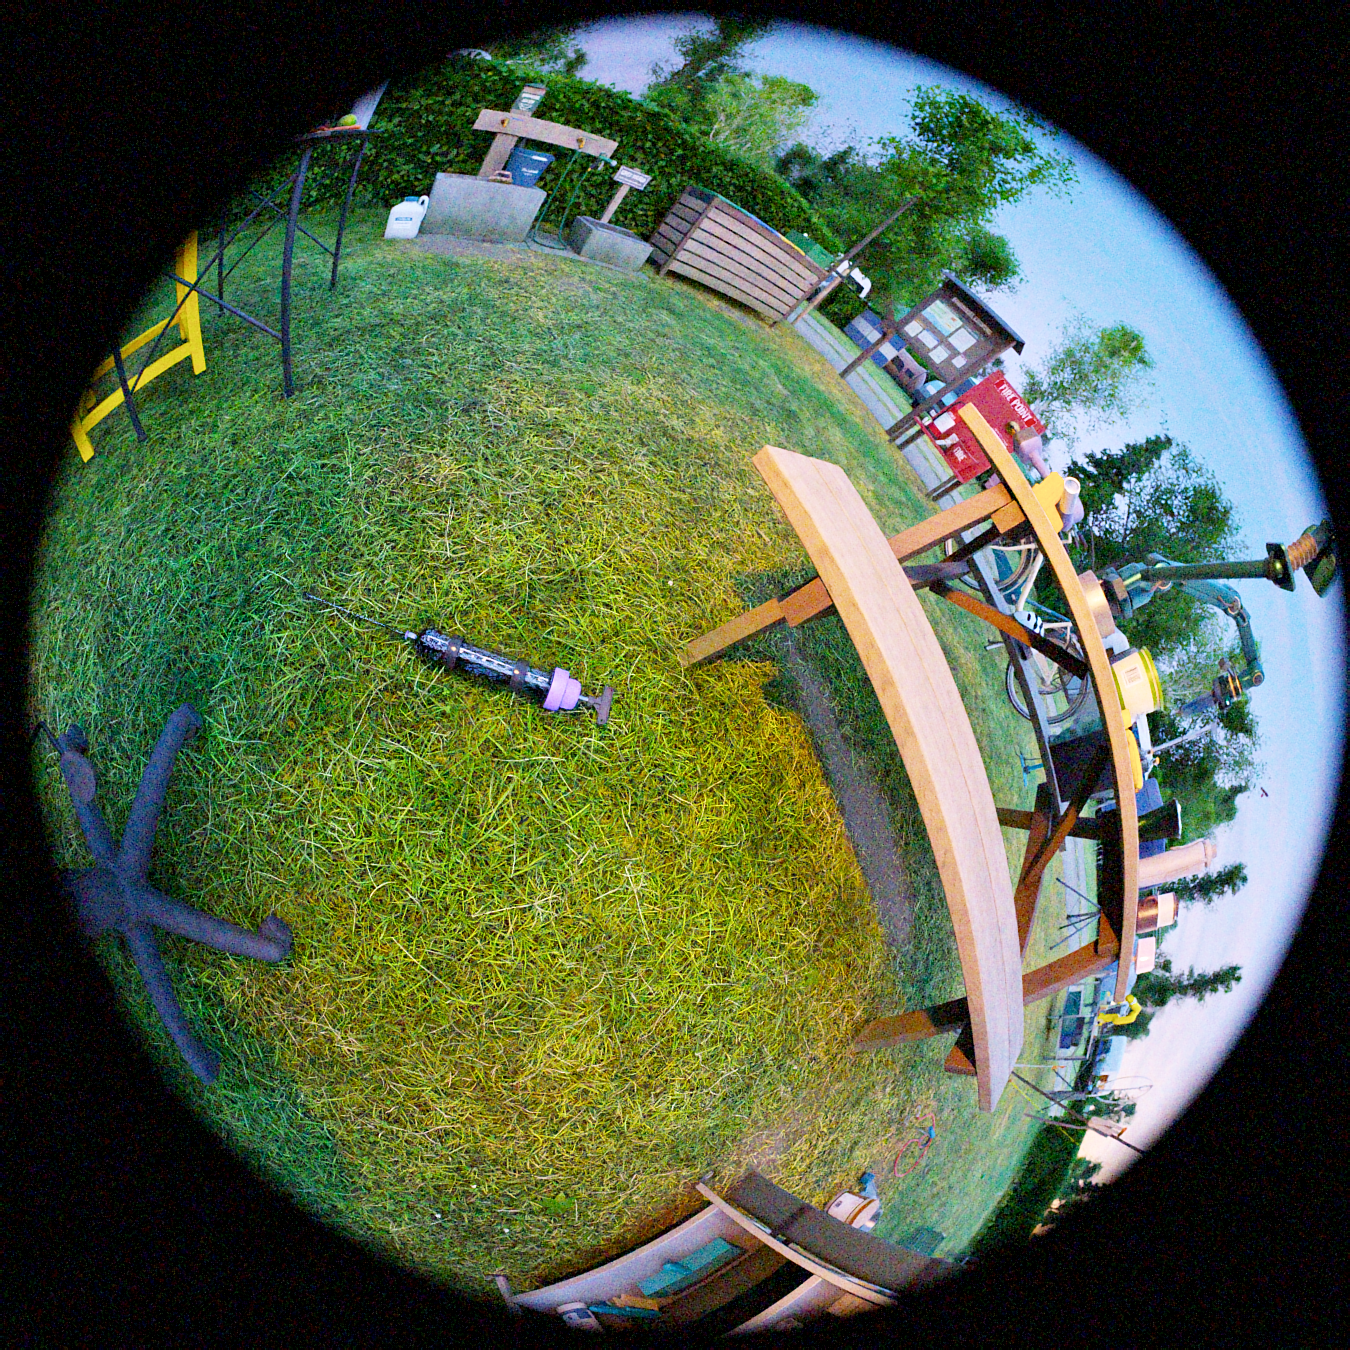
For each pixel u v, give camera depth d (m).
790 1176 0.452
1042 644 0.777
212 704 0.327
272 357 0.453
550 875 0.573
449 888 0.479
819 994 0.741
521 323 1.012
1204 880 11.810
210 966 0.173
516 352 0.939
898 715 0.492
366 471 0.594
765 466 0.545
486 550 0.704
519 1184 0.247
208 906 0.220
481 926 0.482
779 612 0.771
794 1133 0.532
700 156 1.208
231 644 0.370
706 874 0.720
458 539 0.672
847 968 0.812
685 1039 0.553
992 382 2.298
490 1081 0.362
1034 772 2.519
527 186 0.978
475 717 0.600
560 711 0.686
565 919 0.557
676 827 0.725
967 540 1.304
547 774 0.628
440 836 0.504
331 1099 0.184
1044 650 0.775
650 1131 0.420
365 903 0.391
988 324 2.013
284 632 0.440
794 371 2.431
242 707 0.352
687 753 0.796
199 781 0.276
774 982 0.691
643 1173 0.354
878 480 2.283
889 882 1.001
